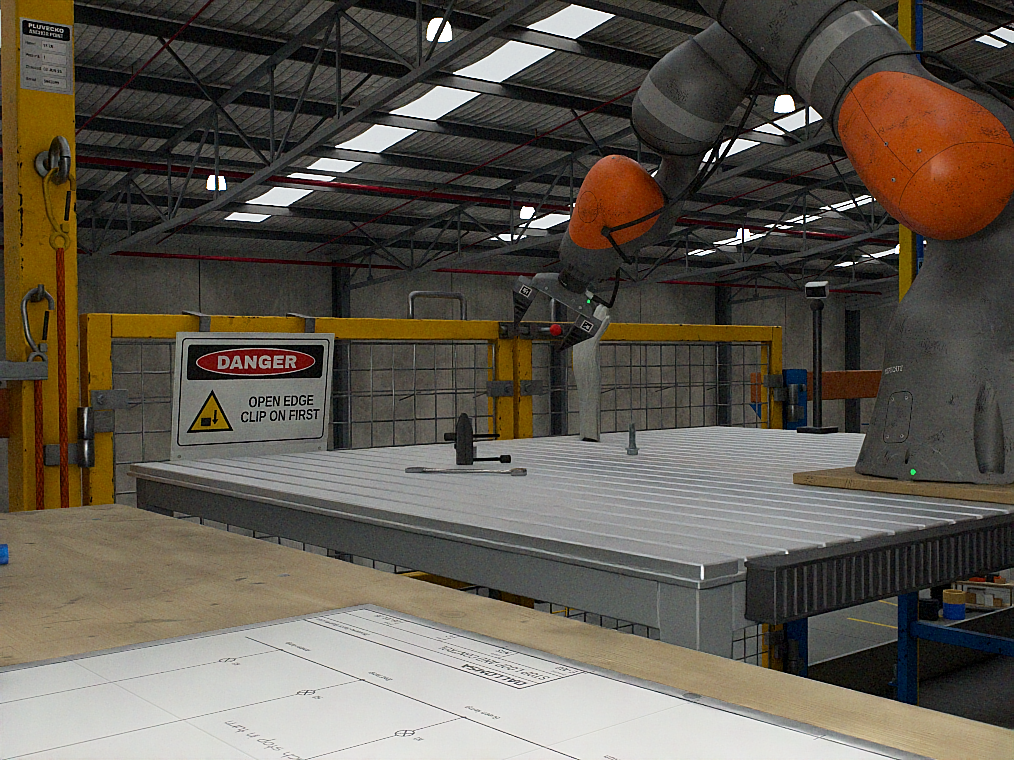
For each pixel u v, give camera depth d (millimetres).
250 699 399
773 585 854
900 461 1292
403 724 370
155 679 425
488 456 1820
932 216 1274
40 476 1763
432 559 1129
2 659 456
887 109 1297
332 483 1435
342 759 338
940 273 1353
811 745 347
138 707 391
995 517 1101
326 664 445
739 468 1587
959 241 1344
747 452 1853
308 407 2074
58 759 340
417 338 2233
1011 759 333
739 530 1013
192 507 1577
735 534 991
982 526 1043
